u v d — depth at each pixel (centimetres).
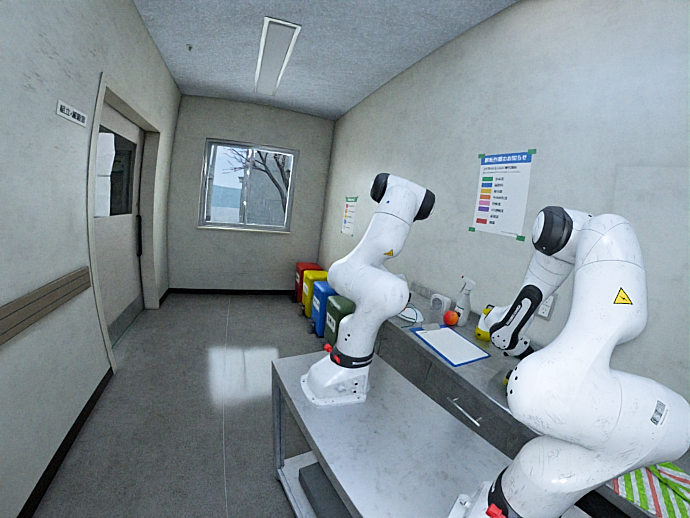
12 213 48.0
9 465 32.0
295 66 181.4
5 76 31.9
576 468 16.8
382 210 60.7
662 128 36.6
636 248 19.9
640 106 41.2
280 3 103.4
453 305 126.9
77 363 86.0
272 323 257.1
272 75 194.7
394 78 182.4
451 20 100.8
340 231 284.6
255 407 135.7
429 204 67.4
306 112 295.0
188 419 111.5
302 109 285.3
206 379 149.9
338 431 49.9
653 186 42.1
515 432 48.5
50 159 63.7
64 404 69.2
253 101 262.5
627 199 50.3
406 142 171.1
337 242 291.8
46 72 47.5
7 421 37.1
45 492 41.3
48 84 50.7
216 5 99.7
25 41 33.5
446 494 33.4
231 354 187.2
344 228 274.1
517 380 23.5
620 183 52.0
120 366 132.5
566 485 16.3
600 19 43.3
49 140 60.5
